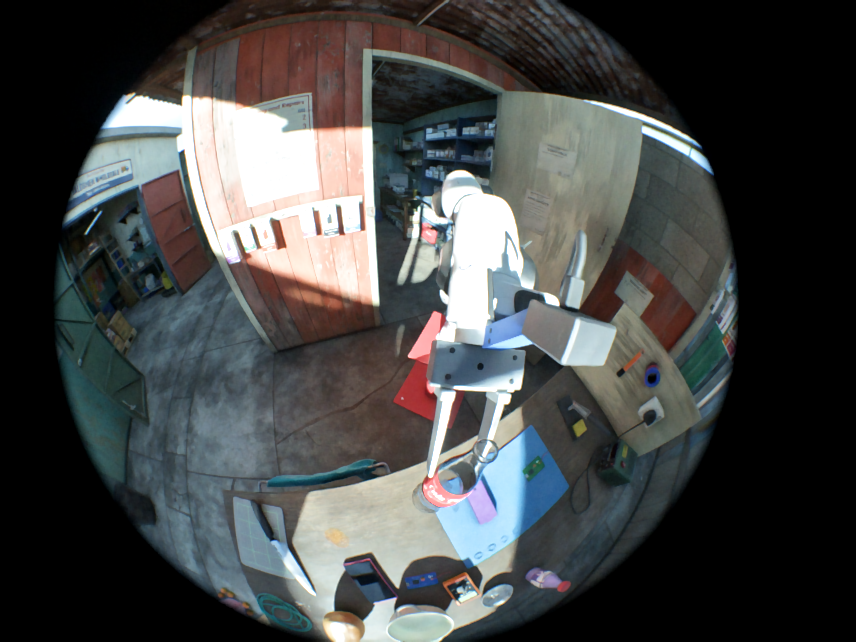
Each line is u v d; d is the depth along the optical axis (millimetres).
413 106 2001
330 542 201
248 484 649
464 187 369
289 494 286
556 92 513
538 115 573
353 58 410
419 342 925
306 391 1265
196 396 1014
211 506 383
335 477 381
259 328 1268
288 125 577
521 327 111
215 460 683
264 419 1045
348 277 1318
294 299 1260
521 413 462
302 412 1138
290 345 1518
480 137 1272
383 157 3348
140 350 1112
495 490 301
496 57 435
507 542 169
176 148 1186
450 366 181
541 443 372
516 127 744
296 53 287
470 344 186
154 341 1313
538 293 142
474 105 1366
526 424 431
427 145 2163
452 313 196
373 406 1216
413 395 1270
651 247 476
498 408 175
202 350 1398
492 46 341
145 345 1209
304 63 353
